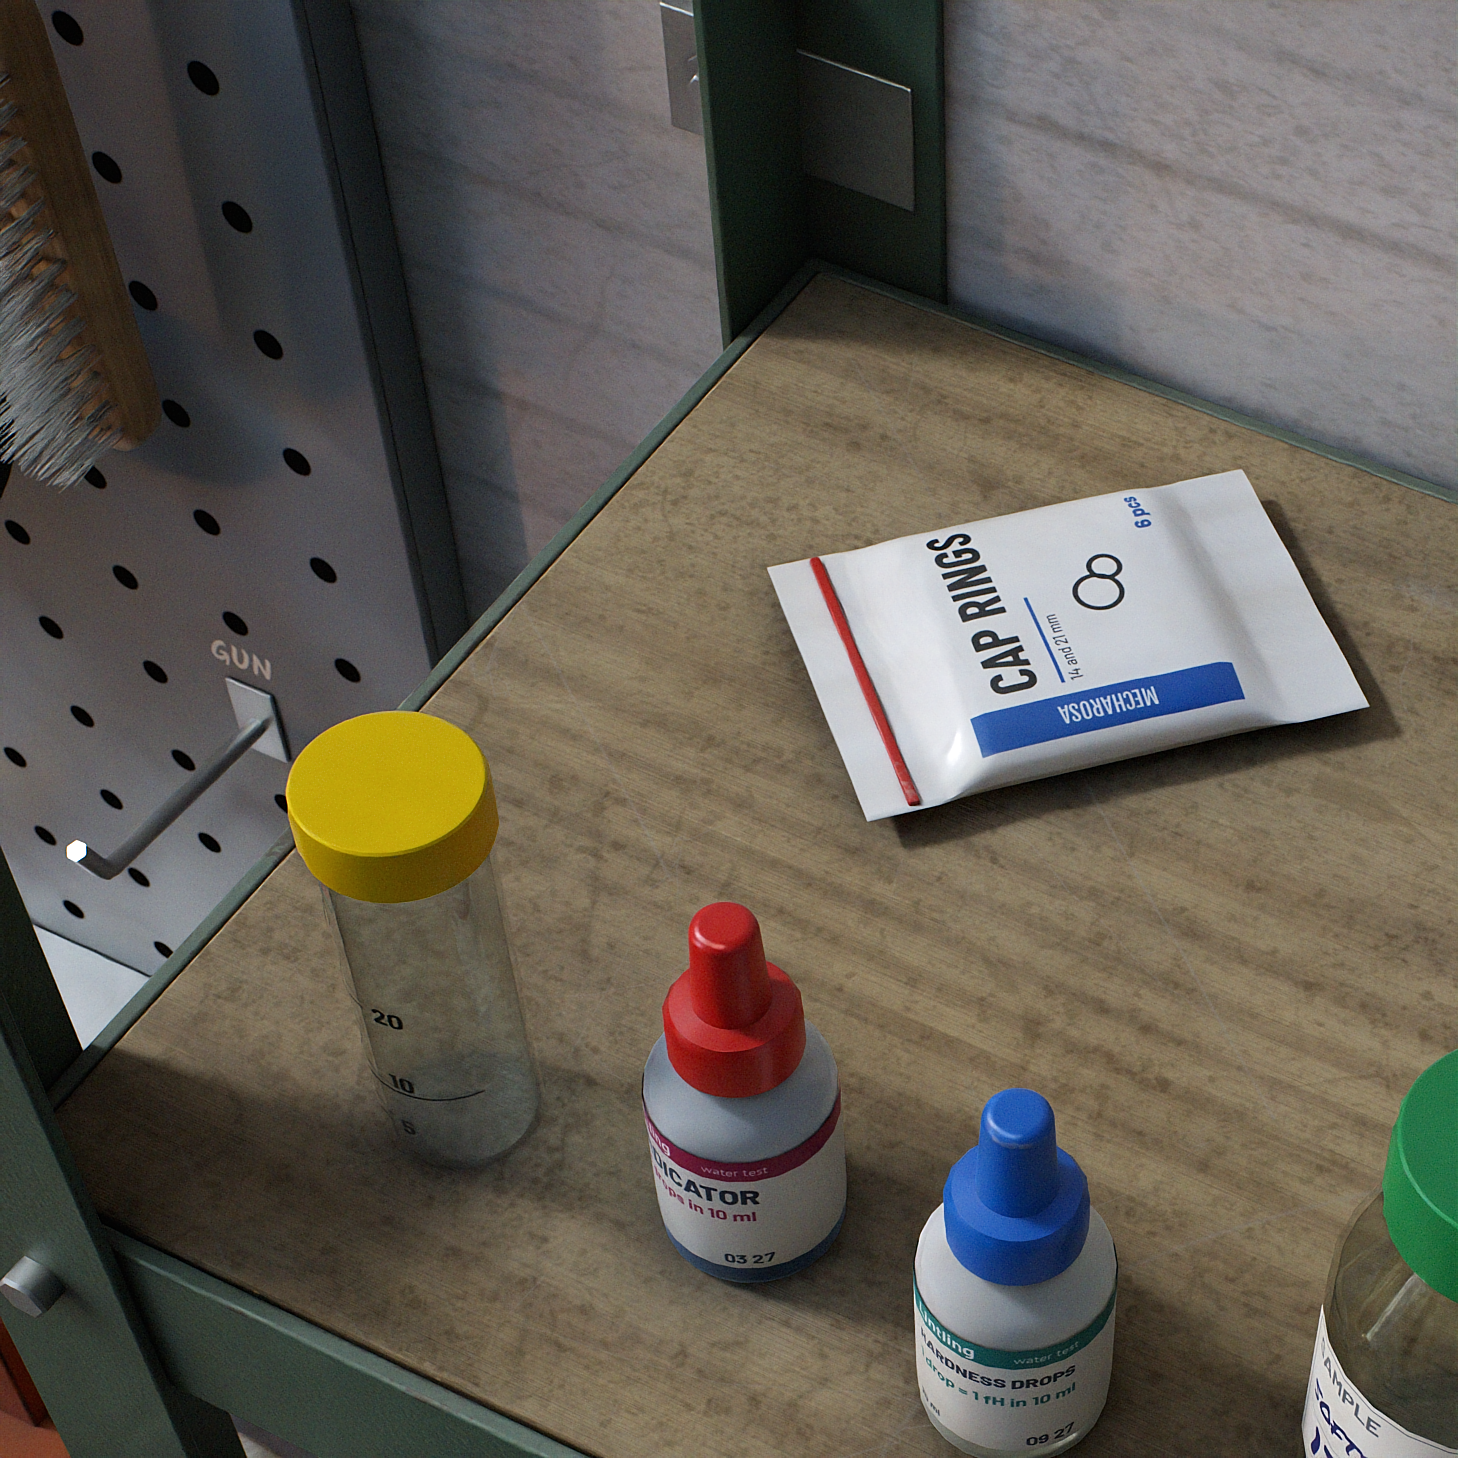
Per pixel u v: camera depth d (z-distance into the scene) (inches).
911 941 21.48
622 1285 19.68
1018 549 23.02
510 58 26.06
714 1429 19.08
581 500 30.15
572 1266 19.75
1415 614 23.63
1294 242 23.61
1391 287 23.50
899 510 24.06
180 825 37.32
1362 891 21.93
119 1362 20.83
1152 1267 19.94
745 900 21.63
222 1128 20.27
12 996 19.72
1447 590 23.80
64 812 38.48
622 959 21.27
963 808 22.24
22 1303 20.17
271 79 26.47
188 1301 19.76
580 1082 20.62
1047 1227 17.32
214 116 27.18
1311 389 24.65
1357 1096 20.84
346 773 17.76
